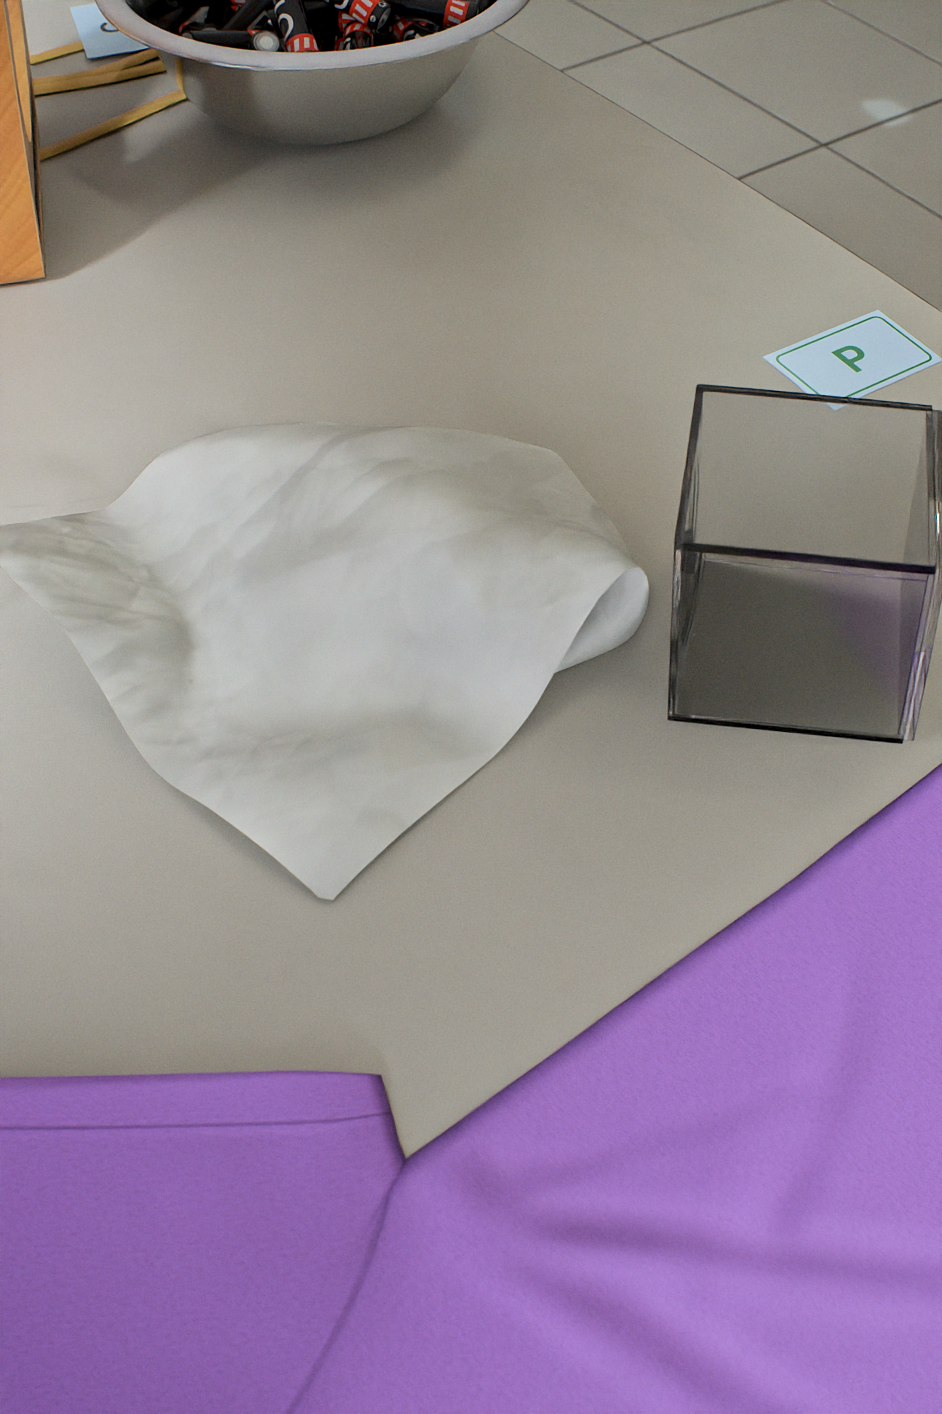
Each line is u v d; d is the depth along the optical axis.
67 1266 0.401
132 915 0.477
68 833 0.495
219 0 0.754
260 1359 0.388
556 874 0.493
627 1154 0.430
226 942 0.472
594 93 0.800
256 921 0.477
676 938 0.479
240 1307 0.396
